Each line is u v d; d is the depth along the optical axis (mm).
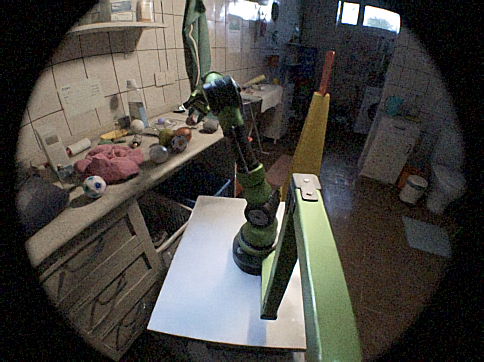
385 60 3090
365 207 1900
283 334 472
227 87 414
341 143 3160
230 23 1641
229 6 1551
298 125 3545
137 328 888
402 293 1171
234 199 905
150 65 1122
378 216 1794
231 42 1748
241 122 455
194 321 492
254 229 548
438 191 1728
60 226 489
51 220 503
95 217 539
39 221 459
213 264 637
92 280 595
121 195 612
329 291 128
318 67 3694
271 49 2569
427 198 1937
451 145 1722
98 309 647
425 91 1770
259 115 2878
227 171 1459
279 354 803
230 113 438
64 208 547
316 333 108
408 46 1647
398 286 1217
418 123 1715
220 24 1537
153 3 980
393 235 1600
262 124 2968
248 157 474
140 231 746
